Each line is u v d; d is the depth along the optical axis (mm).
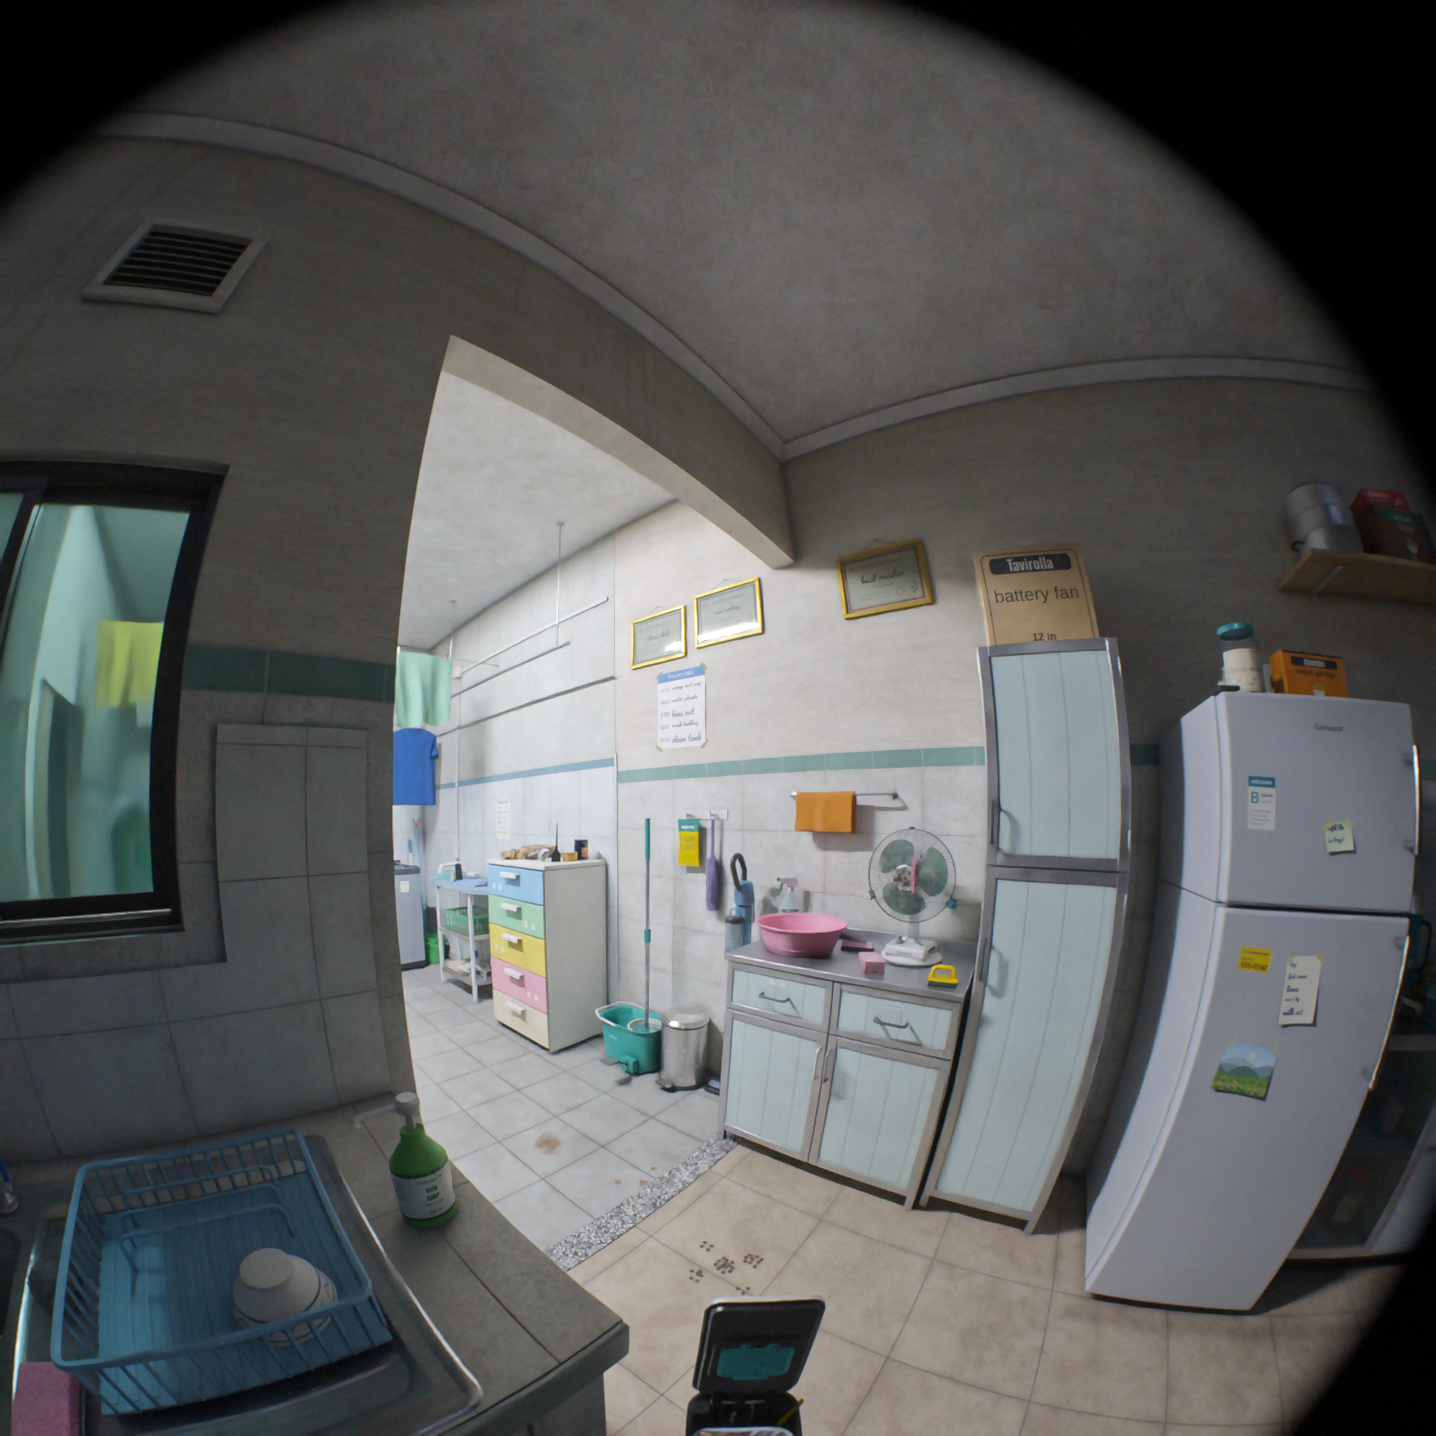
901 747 1626
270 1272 274
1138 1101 779
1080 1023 899
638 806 2608
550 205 605
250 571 556
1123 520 869
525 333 829
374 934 748
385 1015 760
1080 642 855
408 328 628
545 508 2356
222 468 489
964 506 1294
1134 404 660
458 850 4135
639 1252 1175
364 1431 179
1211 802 584
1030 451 1042
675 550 2316
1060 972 952
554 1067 2415
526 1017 2673
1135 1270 497
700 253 784
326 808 678
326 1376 225
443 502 2199
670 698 2411
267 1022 609
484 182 495
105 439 321
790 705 1949
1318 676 326
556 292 869
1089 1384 337
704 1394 490
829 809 1777
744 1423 445
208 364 394
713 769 2253
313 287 458
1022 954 1034
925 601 1470
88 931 440
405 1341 284
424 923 4582
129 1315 181
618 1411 636
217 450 464
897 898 1460
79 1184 253
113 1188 337
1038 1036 984
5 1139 270
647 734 2540
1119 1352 366
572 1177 1544
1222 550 614
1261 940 436
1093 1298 568
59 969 388
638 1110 2008
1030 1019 1006
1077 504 979
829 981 1425
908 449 1389
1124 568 918
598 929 2763
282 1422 162
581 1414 347
